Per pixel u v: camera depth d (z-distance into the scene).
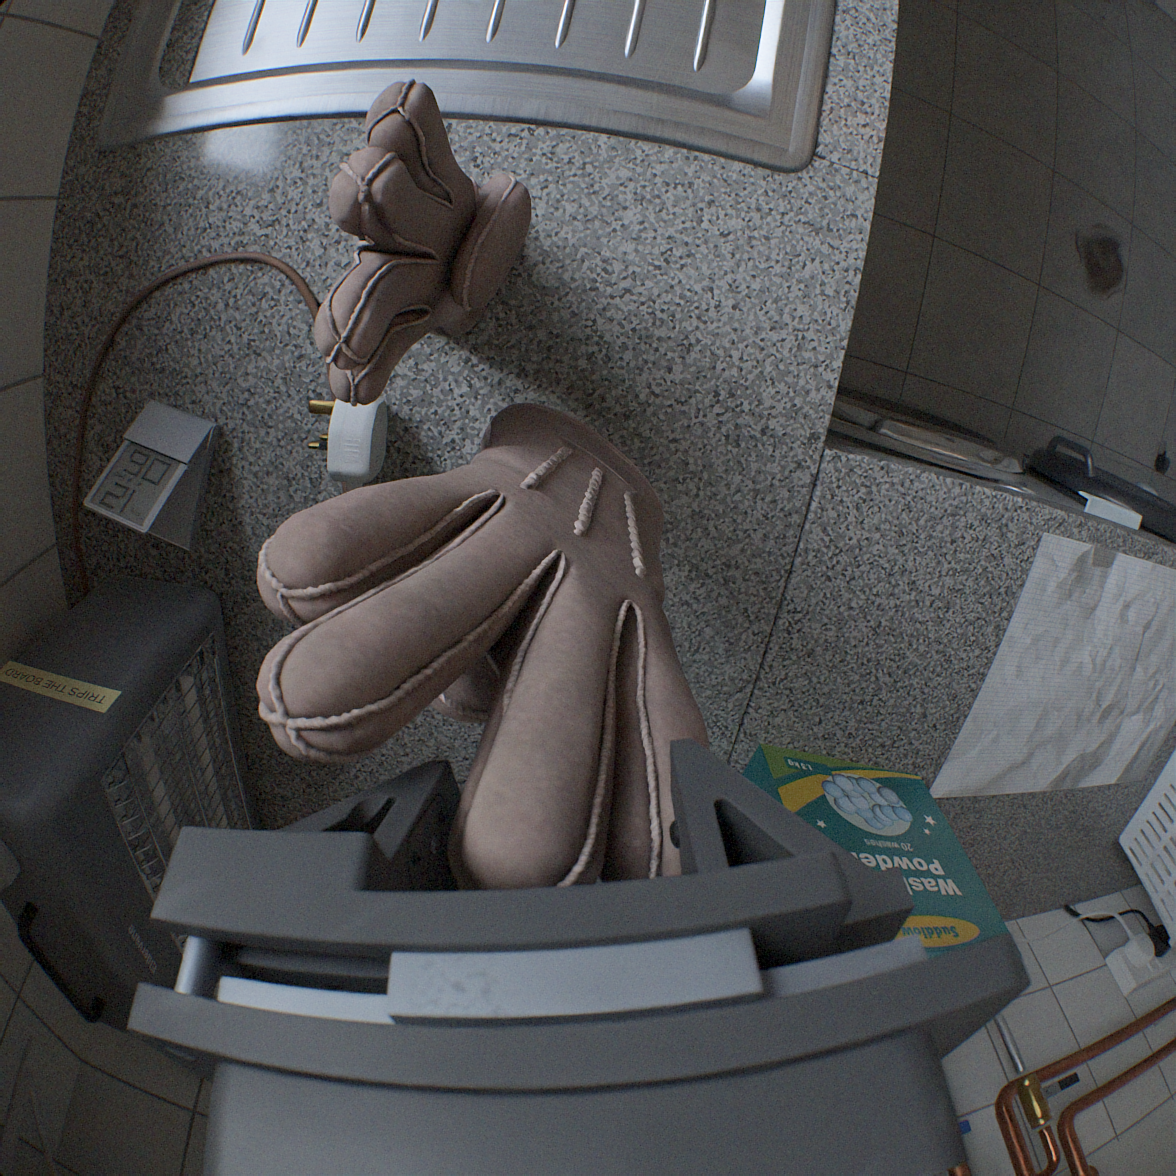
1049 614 0.512
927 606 0.499
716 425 0.426
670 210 0.362
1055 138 1.017
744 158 0.344
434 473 0.429
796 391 0.418
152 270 0.342
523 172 0.345
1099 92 0.926
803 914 0.064
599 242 0.369
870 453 0.462
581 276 0.378
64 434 0.384
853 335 1.260
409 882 0.085
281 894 0.067
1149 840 0.704
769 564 0.473
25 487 0.365
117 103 0.269
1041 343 1.265
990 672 0.535
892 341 1.267
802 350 0.405
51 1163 0.179
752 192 0.357
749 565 0.473
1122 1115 0.393
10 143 0.207
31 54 0.168
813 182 0.354
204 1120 0.365
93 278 0.335
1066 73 0.917
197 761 0.392
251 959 0.068
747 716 0.534
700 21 0.302
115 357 0.365
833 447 0.447
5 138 0.198
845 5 0.288
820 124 0.334
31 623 0.392
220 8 0.254
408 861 0.086
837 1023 0.051
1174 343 1.248
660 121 0.331
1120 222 1.103
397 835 0.088
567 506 0.199
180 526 0.416
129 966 0.276
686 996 0.058
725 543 0.464
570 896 0.067
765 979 0.063
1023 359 1.284
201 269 0.349
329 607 0.121
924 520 0.464
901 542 0.472
